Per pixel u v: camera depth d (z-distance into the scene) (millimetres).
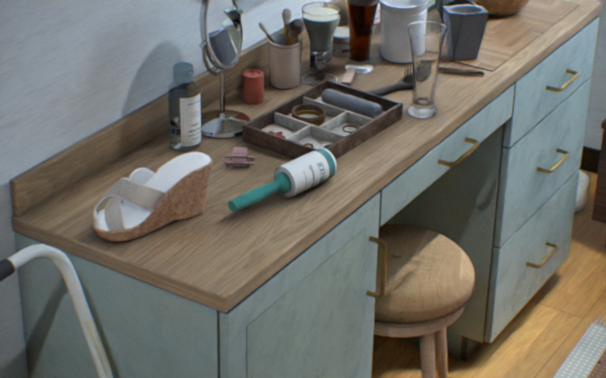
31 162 2342
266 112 2637
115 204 2248
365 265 2533
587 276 3700
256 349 2246
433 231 3007
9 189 2312
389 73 2900
